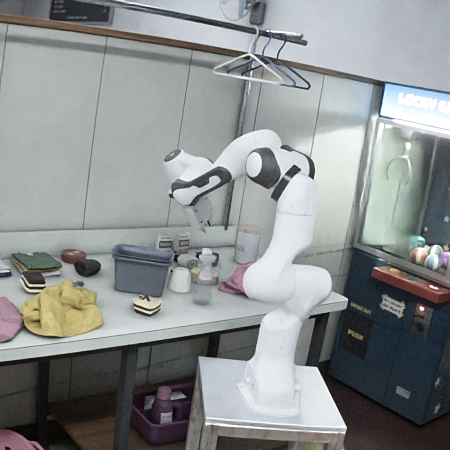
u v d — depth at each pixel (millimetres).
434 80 3958
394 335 3440
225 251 2972
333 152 3391
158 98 2635
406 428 3320
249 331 3345
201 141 2833
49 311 1816
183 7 5971
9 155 2292
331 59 4611
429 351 3266
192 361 3146
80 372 2742
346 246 3667
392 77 4208
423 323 3264
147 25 6446
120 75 2496
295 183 1761
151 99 2616
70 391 2732
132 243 2718
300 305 1786
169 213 2827
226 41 5501
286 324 1793
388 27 4211
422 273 3277
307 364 2619
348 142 3446
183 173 2125
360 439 3153
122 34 2437
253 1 4840
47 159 2395
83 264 2318
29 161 2350
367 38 4352
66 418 2523
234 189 3026
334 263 3638
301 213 1754
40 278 2082
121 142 2582
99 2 2023
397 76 4176
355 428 3261
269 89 2999
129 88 2537
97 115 2480
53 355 1822
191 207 2269
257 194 3126
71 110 2404
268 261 1765
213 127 2854
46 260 2314
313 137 3272
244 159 1928
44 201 2433
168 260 2303
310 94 3175
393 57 4193
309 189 1764
